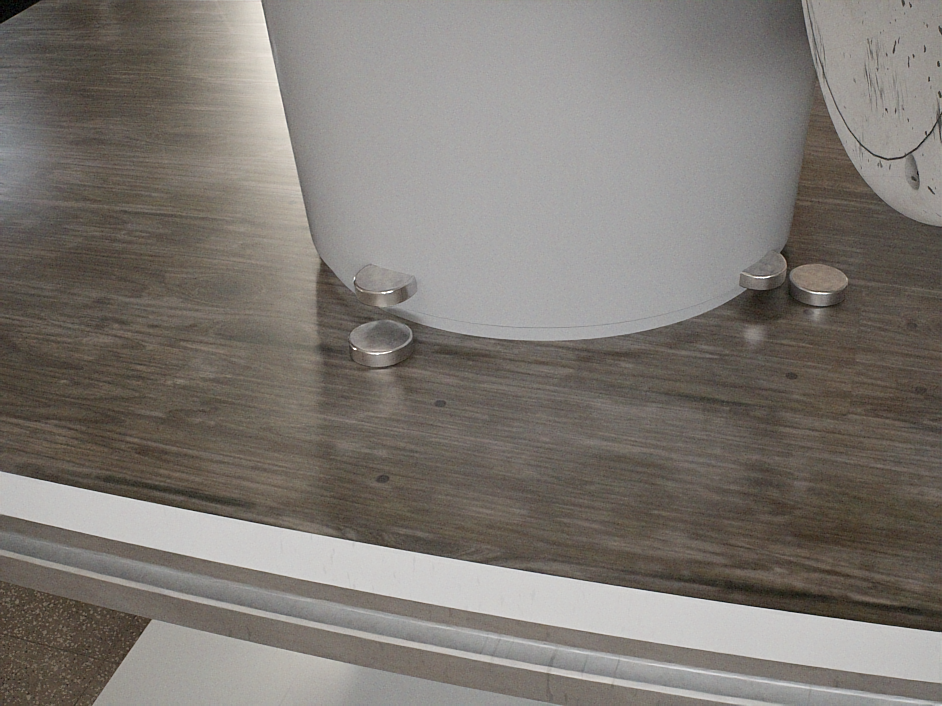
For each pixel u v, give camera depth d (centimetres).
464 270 50.0
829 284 53.4
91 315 55.0
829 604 38.5
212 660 123.5
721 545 41.1
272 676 121.6
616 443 46.0
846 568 39.9
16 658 156.3
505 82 44.7
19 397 49.8
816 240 58.3
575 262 49.1
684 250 50.0
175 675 121.7
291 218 62.0
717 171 48.6
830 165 65.2
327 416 48.0
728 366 49.8
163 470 45.5
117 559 49.4
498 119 45.7
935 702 41.4
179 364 51.4
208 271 57.9
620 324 51.7
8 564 50.1
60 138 72.7
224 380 50.3
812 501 42.7
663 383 49.0
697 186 48.5
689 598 39.3
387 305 50.9
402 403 48.5
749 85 47.1
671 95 45.6
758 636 39.2
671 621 39.9
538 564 40.8
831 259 56.8
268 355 51.7
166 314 54.8
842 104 32.4
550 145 46.1
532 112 45.3
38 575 49.8
